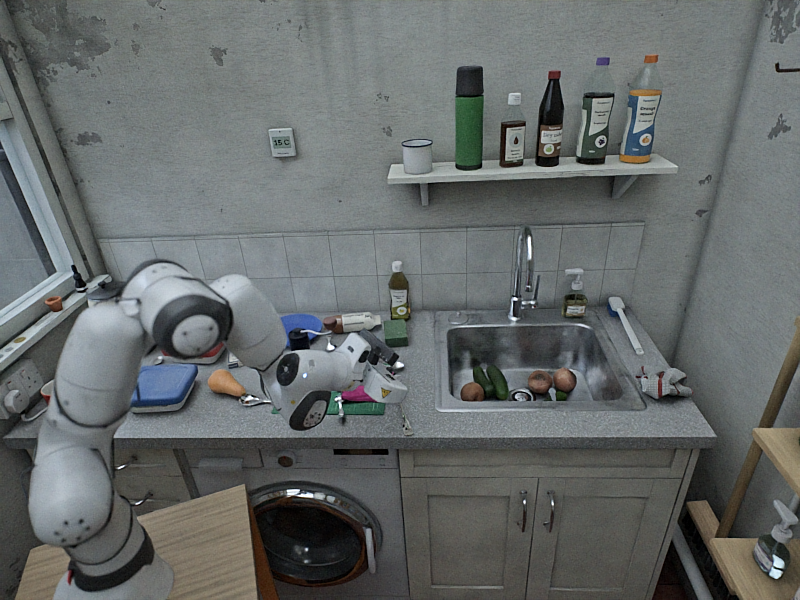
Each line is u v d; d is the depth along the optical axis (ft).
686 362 5.648
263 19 4.442
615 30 4.342
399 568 5.287
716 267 4.998
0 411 4.231
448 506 4.663
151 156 5.100
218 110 4.844
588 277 5.475
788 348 3.990
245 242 5.484
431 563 5.099
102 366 2.418
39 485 2.473
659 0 4.218
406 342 5.145
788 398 4.003
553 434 3.987
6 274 6.073
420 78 4.611
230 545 3.527
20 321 4.632
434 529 4.835
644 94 4.244
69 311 4.979
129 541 2.937
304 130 4.894
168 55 4.627
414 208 5.224
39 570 3.440
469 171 4.629
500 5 4.296
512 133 4.493
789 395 3.990
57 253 5.278
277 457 4.462
